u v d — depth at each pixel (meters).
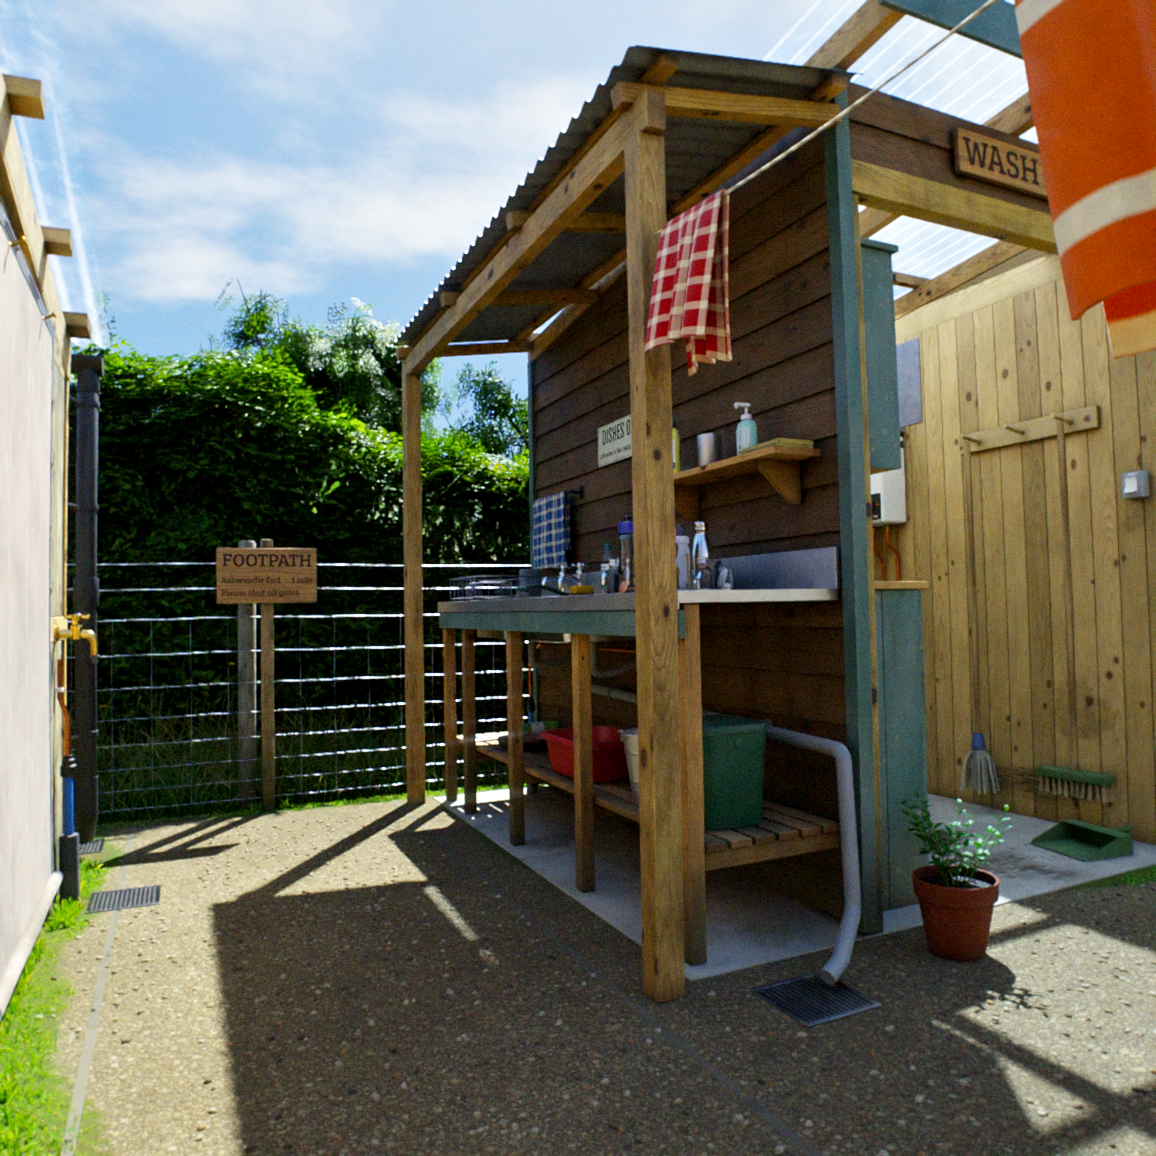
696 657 2.072
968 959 2.014
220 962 2.103
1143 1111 1.384
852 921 2.044
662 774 1.879
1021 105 2.561
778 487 2.378
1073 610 3.176
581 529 3.728
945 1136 1.347
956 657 3.669
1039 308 3.298
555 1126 1.409
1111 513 3.041
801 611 2.416
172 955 2.135
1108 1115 1.379
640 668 1.924
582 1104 1.472
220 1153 1.339
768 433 2.554
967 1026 1.705
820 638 2.352
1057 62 0.988
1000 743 3.465
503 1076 1.568
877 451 2.423
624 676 3.376
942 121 2.458
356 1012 1.832
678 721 1.902
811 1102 1.459
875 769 2.221
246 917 2.421
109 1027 1.761
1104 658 3.064
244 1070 1.594
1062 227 0.984
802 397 2.406
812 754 2.370
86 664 2.969
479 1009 1.841
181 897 2.596
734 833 2.154
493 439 17.923
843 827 2.131
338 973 2.036
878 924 2.204
